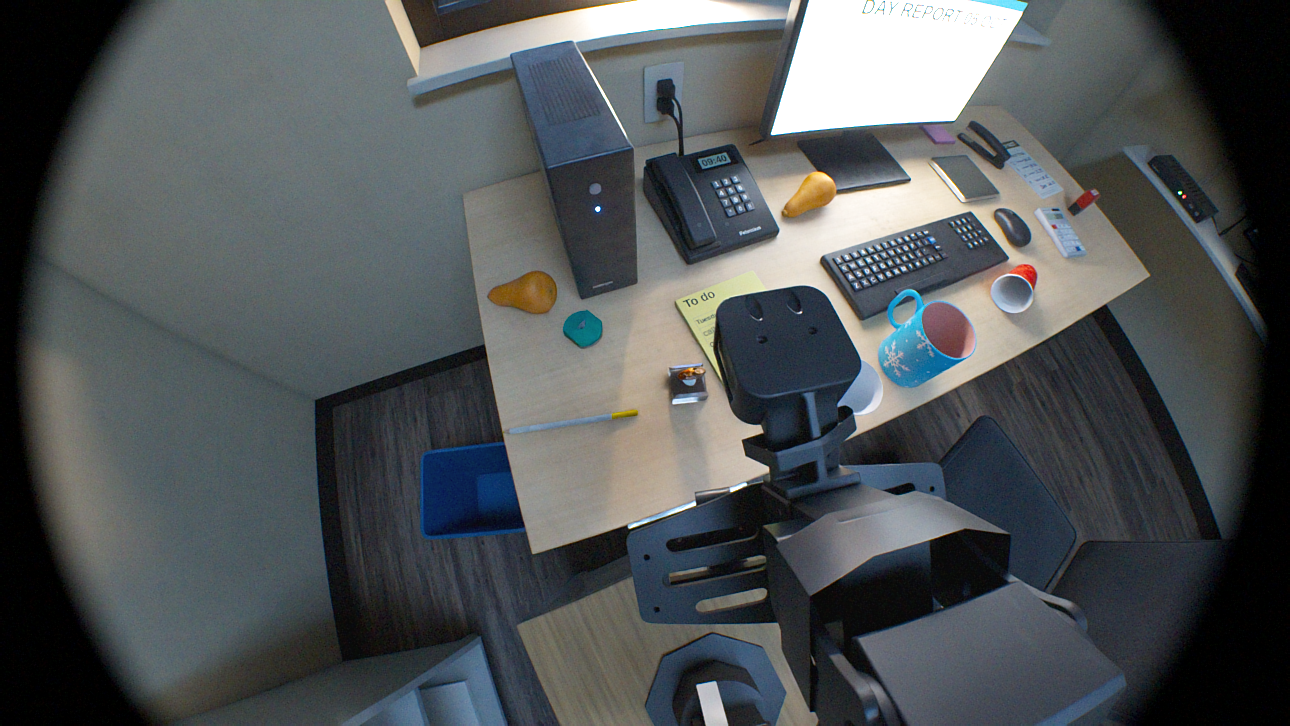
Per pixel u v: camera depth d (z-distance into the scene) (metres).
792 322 0.144
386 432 1.292
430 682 0.876
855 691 0.056
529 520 0.506
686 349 0.607
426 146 0.636
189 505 0.635
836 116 0.651
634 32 0.555
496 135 0.671
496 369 0.596
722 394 0.576
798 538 0.098
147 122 0.357
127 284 0.541
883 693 0.054
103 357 0.505
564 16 0.589
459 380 1.373
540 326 0.625
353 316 0.954
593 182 0.425
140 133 0.362
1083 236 0.727
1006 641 0.055
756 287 0.642
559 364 0.598
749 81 0.726
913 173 0.783
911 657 0.059
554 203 0.437
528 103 0.438
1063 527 0.706
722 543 0.160
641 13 0.588
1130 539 1.037
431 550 1.133
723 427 0.556
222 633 0.584
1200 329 0.963
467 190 0.758
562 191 0.422
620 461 0.538
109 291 0.526
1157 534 1.026
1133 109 0.980
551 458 0.540
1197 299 0.955
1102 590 0.520
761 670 0.512
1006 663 0.050
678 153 0.792
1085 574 0.590
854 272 0.642
